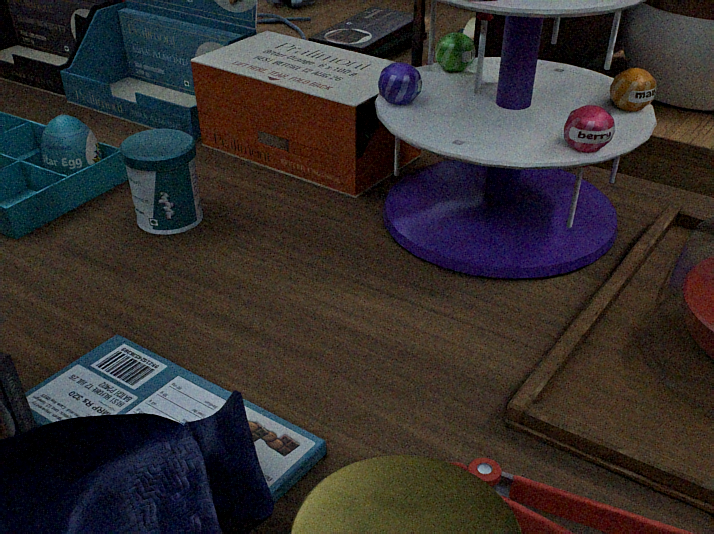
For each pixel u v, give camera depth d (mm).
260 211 648
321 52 706
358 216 642
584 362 490
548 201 633
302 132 660
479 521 262
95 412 448
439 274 576
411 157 714
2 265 586
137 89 848
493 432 451
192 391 462
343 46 1010
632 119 554
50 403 454
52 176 645
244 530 355
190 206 615
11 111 807
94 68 836
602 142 503
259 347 511
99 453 375
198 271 579
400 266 584
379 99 582
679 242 600
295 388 480
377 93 632
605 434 424
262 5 1248
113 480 341
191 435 350
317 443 429
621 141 526
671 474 405
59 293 558
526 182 659
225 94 690
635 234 620
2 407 404
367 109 711
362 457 436
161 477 344
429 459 284
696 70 698
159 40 818
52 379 470
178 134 608
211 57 696
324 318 535
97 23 818
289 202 660
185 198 607
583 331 495
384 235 619
